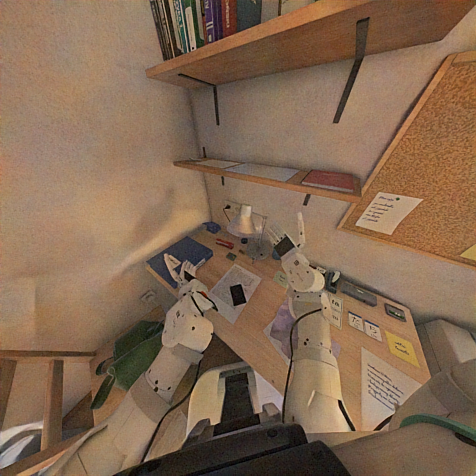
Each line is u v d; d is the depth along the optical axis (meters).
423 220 0.457
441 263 0.500
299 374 0.277
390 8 0.219
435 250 0.481
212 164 0.664
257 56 0.363
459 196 0.388
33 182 0.424
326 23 0.251
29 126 0.385
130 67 0.498
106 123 0.501
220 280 0.751
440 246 0.468
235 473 0.054
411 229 0.487
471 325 0.553
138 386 0.243
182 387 0.916
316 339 0.295
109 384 0.585
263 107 0.545
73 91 0.421
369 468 0.051
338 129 0.459
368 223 0.545
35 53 0.355
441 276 0.521
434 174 0.392
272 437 0.076
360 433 0.072
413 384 0.446
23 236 0.446
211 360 1.025
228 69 0.442
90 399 0.872
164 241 0.907
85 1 0.383
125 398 0.236
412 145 0.386
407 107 0.363
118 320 0.849
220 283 0.736
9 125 0.363
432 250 0.486
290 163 0.603
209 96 0.641
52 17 0.356
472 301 0.509
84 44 0.407
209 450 0.071
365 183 0.486
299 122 0.507
